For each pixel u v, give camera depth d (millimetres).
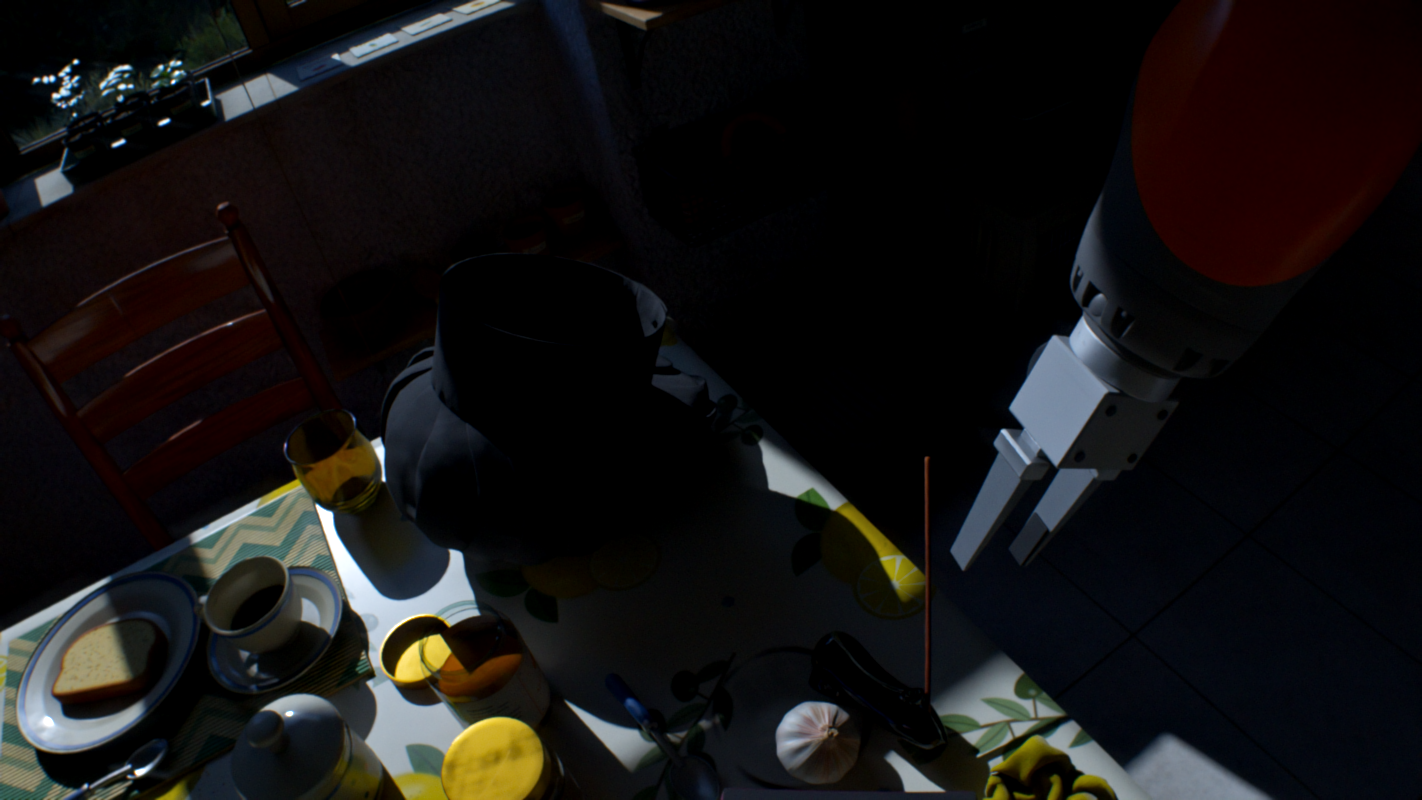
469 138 1705
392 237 1726
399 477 709
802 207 1918
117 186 1397
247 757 571
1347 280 1991
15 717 714
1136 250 384
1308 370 1795
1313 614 1371
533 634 718
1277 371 1812
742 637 685
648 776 608
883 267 2110
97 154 1349
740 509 784
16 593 1640
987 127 1836
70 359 1093
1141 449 462
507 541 690
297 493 890
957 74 1619
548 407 686
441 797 616
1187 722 1287
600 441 725
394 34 1598
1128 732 1299
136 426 1624
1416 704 1210
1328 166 318
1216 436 1712
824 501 774
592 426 711
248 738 553
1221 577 1470
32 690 715
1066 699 1366
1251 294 364
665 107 1628
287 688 704
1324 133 312
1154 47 374
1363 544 1448
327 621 737
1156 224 372
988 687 614
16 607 1654
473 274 785
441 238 1782
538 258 820
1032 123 1822
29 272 1379
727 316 1967
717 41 1609
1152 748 1270
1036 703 597
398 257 1755
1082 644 1434
